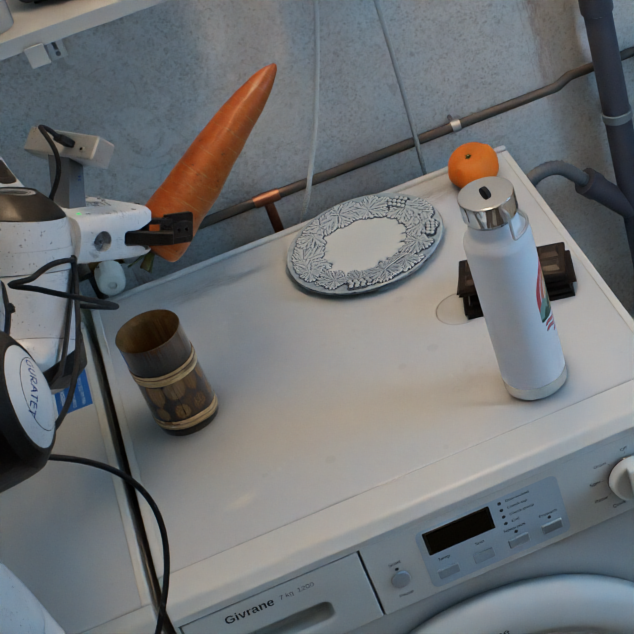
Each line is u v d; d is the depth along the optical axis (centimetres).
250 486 162.1
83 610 153.2
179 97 190.0
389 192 199.0
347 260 188.0
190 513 160.8
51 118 185.4
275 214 201.2
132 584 154.6
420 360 172.3
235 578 152.5
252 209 203.6
